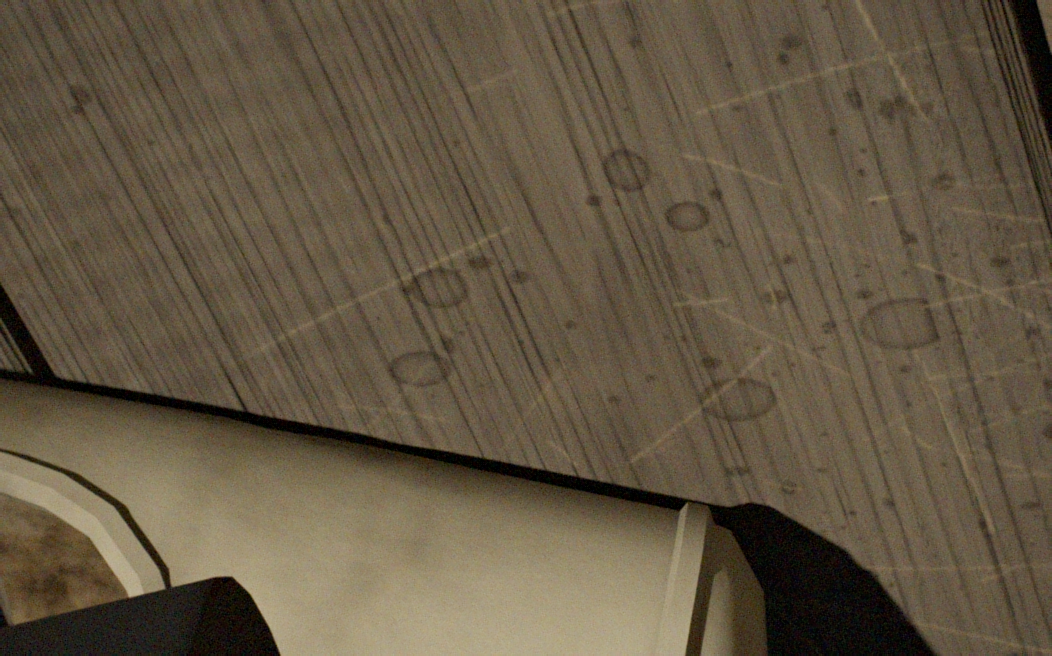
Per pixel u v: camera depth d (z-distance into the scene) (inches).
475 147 13.19
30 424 13.45
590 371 14.08
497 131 13.10
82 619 2.04
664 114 12.85
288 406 14.65
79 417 13.61
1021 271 13.11
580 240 13.48
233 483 13.28
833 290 13.41
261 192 13.63
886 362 13.67
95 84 13.34
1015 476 14.06
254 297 14.14
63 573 15.67
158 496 13.11
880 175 12.87
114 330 14.49
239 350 14.42
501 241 13.57
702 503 14.60
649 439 14.34
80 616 2.05
